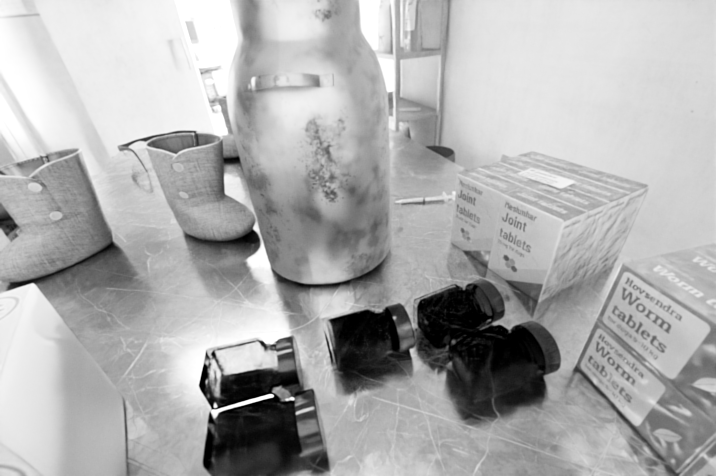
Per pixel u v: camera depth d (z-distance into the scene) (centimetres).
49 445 16.3
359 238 35.3
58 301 39.9
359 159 30.9
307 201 31.6
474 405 25.1
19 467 14.3
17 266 42.2
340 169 30.4
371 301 35.4
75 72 294.0
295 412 21.6
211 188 45.5
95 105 310.1
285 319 34.2
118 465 22.4
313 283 37.4
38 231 43.0
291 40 26.4
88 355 24.7
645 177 123.3
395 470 21.9
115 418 24.9
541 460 21.7
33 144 306.7
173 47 306.4
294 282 39.1
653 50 111.8
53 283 43.2
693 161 108.7
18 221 42.3
